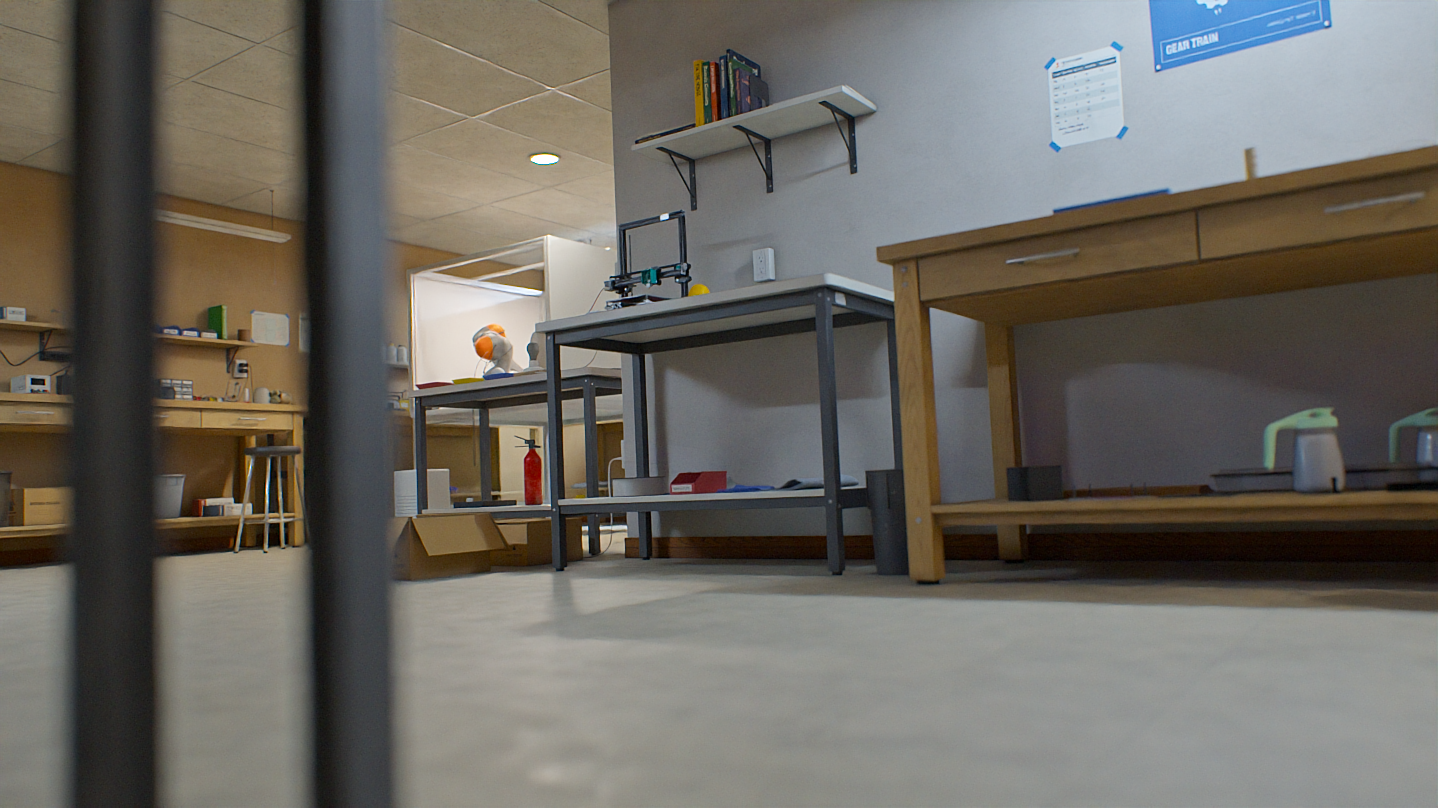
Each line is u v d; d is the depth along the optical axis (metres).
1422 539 2.678
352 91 0.545
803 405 3.759
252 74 4.923
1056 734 1.093
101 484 0.525
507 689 1.479
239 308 7.087
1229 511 2.272
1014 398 3.225
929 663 1.540
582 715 1.285
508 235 8.190
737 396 3.926
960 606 2.192
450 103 5.392
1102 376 3.161
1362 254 2.275
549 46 4.756
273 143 5.875
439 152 6.150
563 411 7.130
